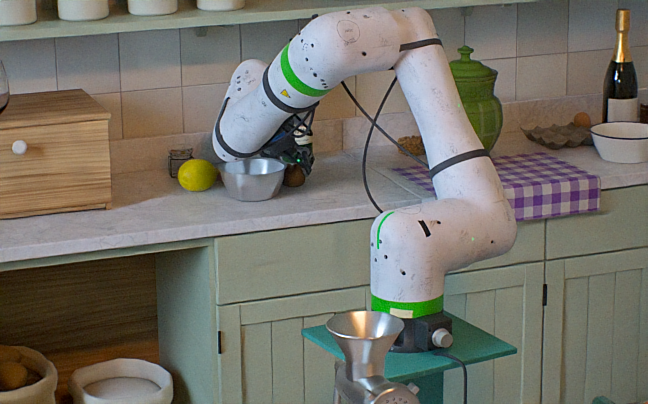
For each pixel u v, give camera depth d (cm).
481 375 372.4
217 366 348.9
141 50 375.1
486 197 298.1
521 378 376.6
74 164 341.1
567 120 417.8
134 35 373.6
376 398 213.7
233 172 360.8
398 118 400.0
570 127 408.9
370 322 226.6
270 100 313.6
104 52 372.0
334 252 350.0
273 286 346.7
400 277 287.7
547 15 411.5
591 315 379.4
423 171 375.3
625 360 386.2
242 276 343.5
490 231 295.8
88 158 341.9
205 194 358.9
